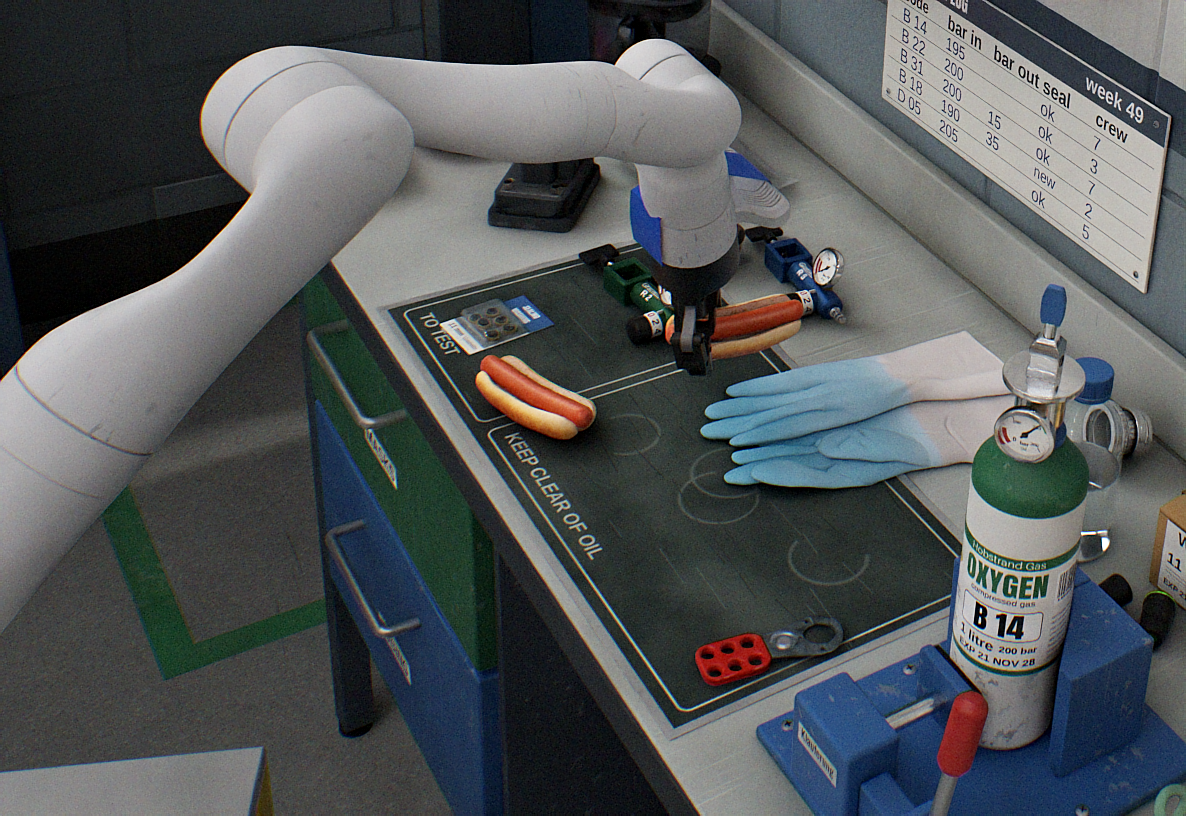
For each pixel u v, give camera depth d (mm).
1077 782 1244
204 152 3165
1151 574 1447
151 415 995
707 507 1488
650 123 1251
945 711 1241
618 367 1657
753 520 1479
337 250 1049
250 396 2968
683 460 1542
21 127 2957
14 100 2935
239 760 1324
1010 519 1172
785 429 1567
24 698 2346
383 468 1843
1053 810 1219
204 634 2477
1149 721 1302
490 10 3246
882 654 1353
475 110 1152
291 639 2483
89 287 3133
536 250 1830
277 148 1001
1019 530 1174
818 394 1618
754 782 1231
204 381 1017
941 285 1838
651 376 1649
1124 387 1657
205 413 2917
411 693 1925
